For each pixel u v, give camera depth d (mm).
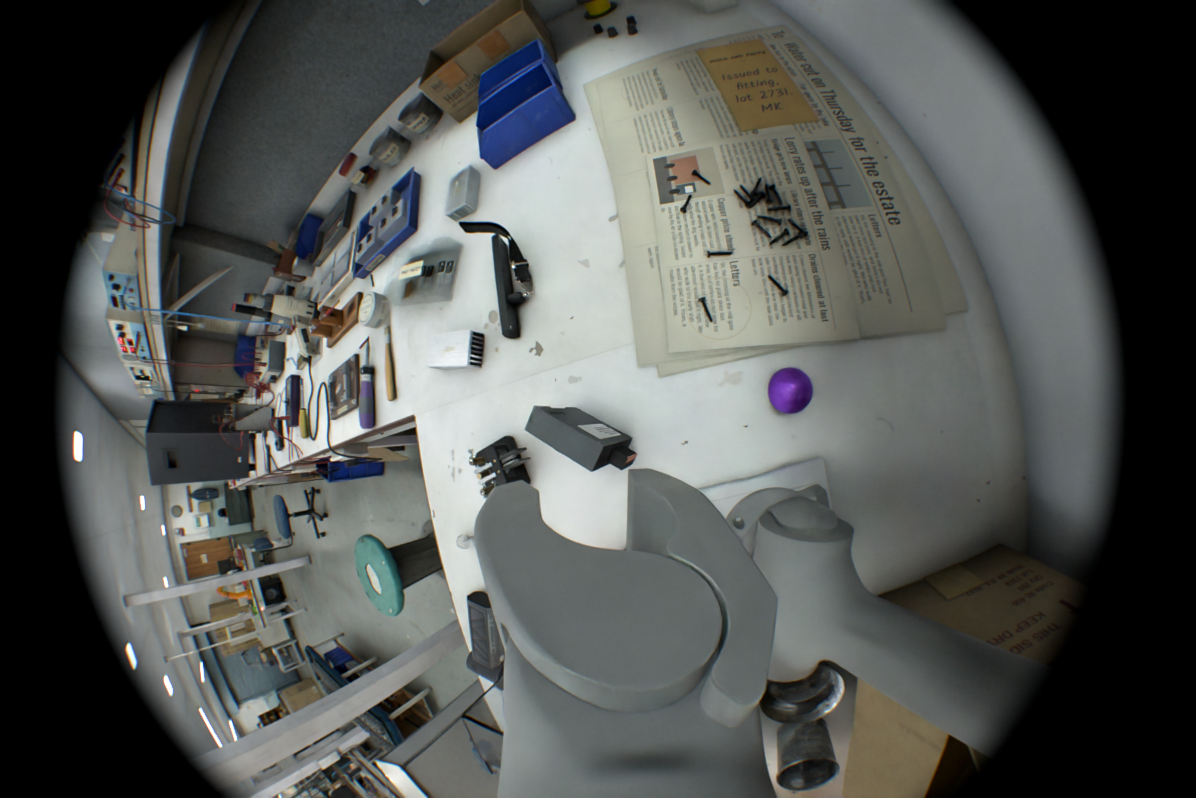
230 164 426
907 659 71
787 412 247
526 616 60
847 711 199
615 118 350
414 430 1322
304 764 875
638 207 334
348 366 577
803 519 157
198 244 529
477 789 631
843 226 239
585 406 357
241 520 4663
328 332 627
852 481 238
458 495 436
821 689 219
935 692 50
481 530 94
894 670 73
